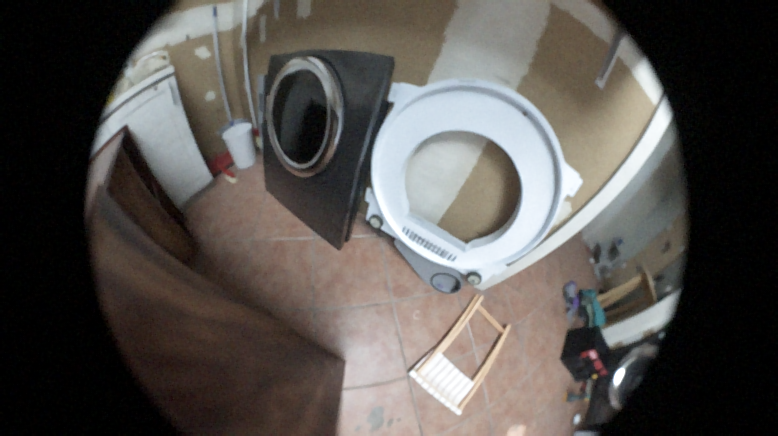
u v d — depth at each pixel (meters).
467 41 0.269
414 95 0.394
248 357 0.140
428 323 0.690
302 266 0.739
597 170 0.246
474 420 0.373
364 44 0.390
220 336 0.131
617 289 0.583
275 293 0.626
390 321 0.671
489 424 0.345
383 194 0.646
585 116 0.204
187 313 0.102
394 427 0.359
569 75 0.174
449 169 0.553
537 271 1.001
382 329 0.643
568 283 0.973
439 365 0.548
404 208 0.636
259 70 0.655
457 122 0.398
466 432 0.331
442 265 0.698
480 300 0.756
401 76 0.424
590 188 0.285
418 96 0.391
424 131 0.456
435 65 0.357
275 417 0.065
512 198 0.480
